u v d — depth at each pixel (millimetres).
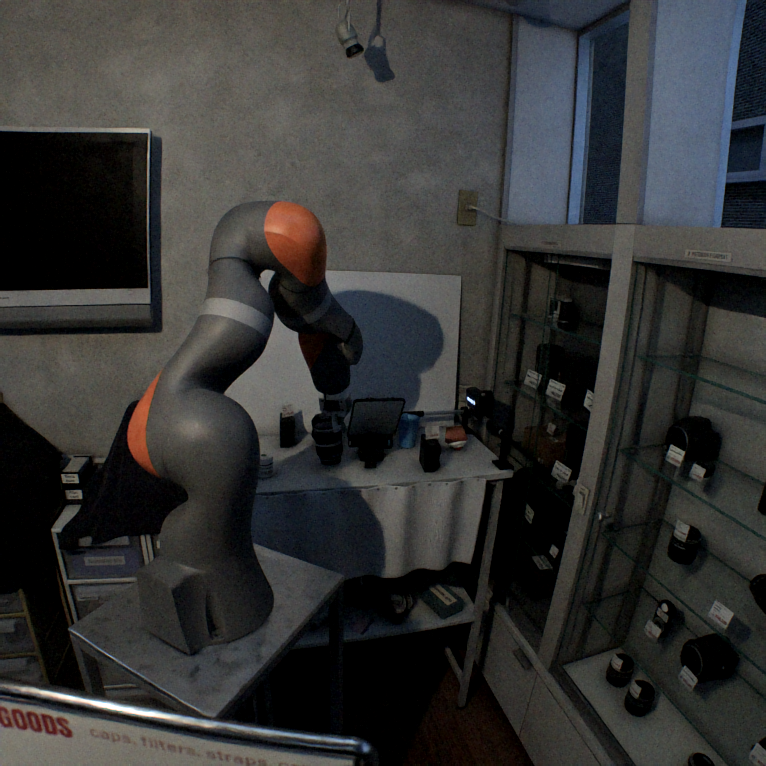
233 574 838
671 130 1048
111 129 1231
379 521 1387
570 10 1450
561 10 1459
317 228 928
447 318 1754
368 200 1586
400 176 1593
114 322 1384
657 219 1099
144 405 793
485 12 1511
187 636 776
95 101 1272
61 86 1233
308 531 1328
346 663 1973
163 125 1348
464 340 1814
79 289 1319
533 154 1688
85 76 1244
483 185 1679
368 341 1688
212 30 1309
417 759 1535
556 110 1666
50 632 1385
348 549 1393
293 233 893
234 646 816
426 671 1952
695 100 1046
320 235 937
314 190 1530
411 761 1527
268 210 900
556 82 1638
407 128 1556
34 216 1226
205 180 1429
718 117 1077
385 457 1531
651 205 1084
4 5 1141
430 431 1455
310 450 1547
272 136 1449
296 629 879
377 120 1523
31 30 1172
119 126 1312
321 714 1704
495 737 1630
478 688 1865
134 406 1431
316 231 924
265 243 900
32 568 1229
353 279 1635
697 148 1082
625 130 1082
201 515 778
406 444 1600
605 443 1224
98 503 1268
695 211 1127
